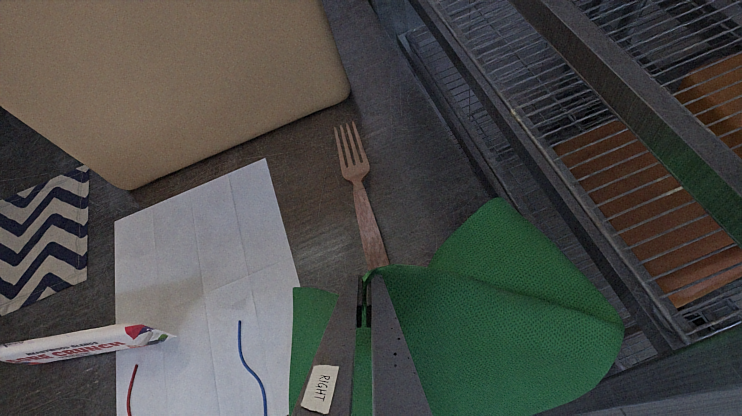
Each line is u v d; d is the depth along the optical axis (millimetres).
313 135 421
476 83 438
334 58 386
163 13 302
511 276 300
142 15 297
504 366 274
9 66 297
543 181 376
